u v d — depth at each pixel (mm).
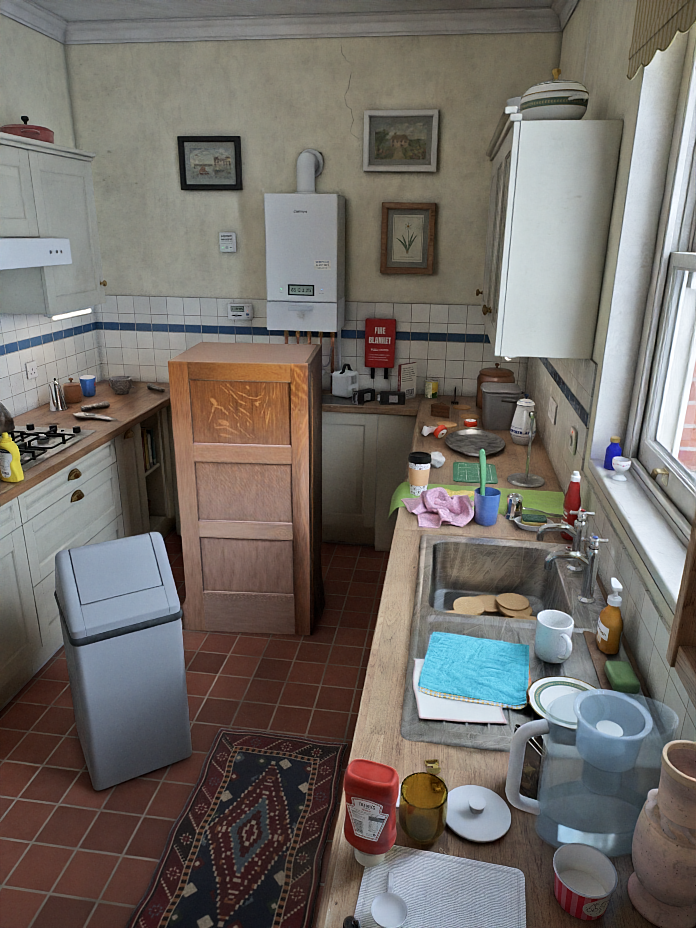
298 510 3011
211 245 3976
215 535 3076
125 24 3598
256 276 3997
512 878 1021
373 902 968
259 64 3621
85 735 2234
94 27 3635
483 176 3642
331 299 3682
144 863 2056
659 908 965
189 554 3117
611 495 1890
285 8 3364
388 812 993
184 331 4164
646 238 1947
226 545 3102
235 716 2682
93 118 3836
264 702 2764
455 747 1284
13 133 3082
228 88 3682
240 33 3569
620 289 2003
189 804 2256
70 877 2009
